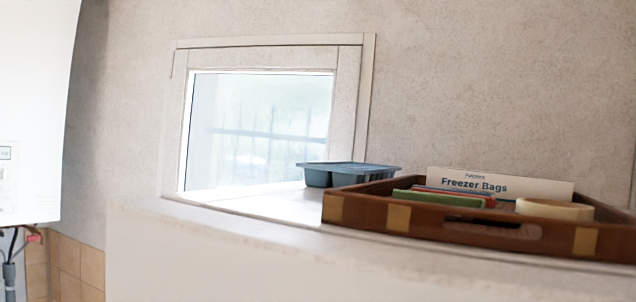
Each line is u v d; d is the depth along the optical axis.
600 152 0.756
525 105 0.831
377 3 0.981
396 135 0.956
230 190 0.516
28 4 1.059
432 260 0.272
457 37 0.898
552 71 0.805
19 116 1.085
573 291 0.207
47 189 1.194
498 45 0.857
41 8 1.102
